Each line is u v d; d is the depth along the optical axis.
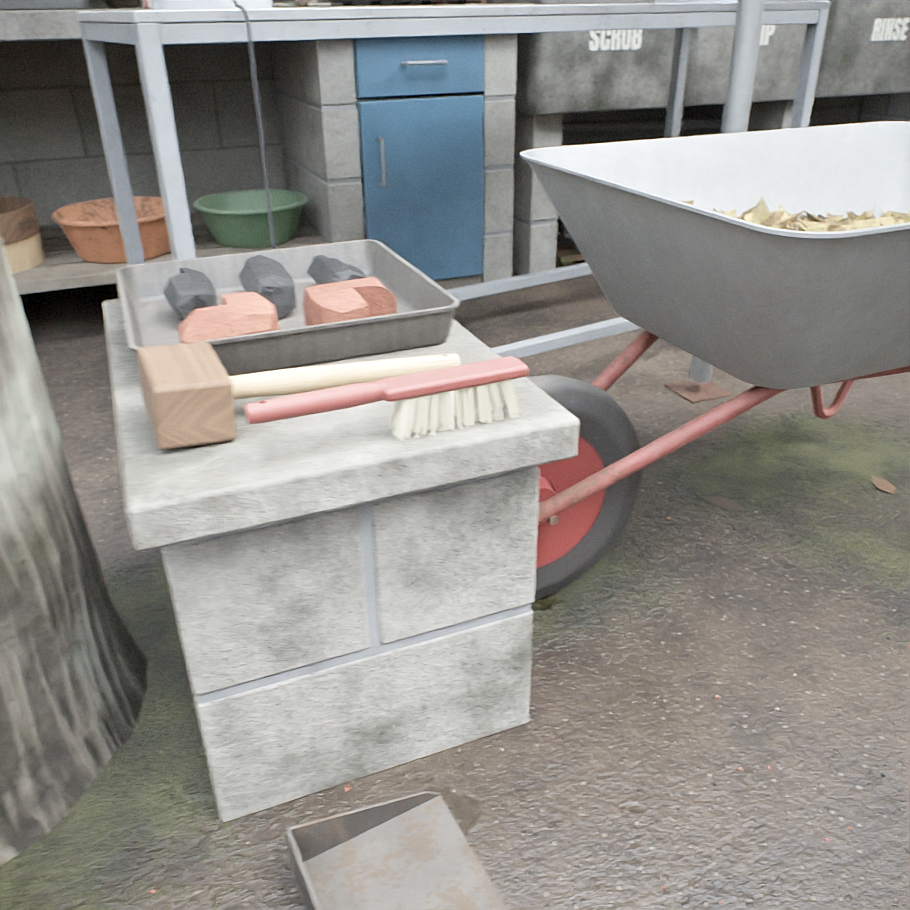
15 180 2.524
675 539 1.393
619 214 1.067
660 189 1.354
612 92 2.491
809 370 0.993
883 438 1.706
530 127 2.515
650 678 1.107
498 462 0.791
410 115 2.275
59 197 2.588
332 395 0.730
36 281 2.094
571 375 2.016
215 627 0.800
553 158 1.286
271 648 0.836
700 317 1.041
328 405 0.729
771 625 1.198
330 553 0.813
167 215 1.334
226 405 0.751
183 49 2.541
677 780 0.961
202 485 0.701
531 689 1.092
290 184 2.746
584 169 1.305
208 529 0.705
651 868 0.864
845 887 0.842
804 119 2.002
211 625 0.797
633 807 0.930
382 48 2.175
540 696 1.081
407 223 2.406
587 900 0.834
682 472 1.593
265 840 0.898
